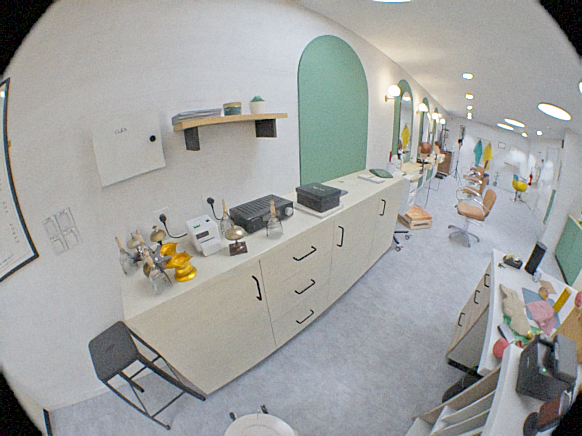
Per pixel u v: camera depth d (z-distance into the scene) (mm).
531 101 1056
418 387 873
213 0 528
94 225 600
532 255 635
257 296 876
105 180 551
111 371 438
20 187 247
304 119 1233
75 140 428
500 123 3613
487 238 2294
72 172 461
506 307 518
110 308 717
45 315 386
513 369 220
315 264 1135
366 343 1261
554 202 1457
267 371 1107
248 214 913
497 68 899
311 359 1187
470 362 802
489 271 902
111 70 420
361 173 1868
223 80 806
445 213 3107
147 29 426
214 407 837
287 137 1219
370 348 1219
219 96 831
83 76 332
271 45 875
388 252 2222
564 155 1036
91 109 434
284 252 913
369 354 1177
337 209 1117
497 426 115
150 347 864
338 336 1342
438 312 1389
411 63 1759
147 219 794
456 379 823
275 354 1227
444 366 948
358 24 1065
